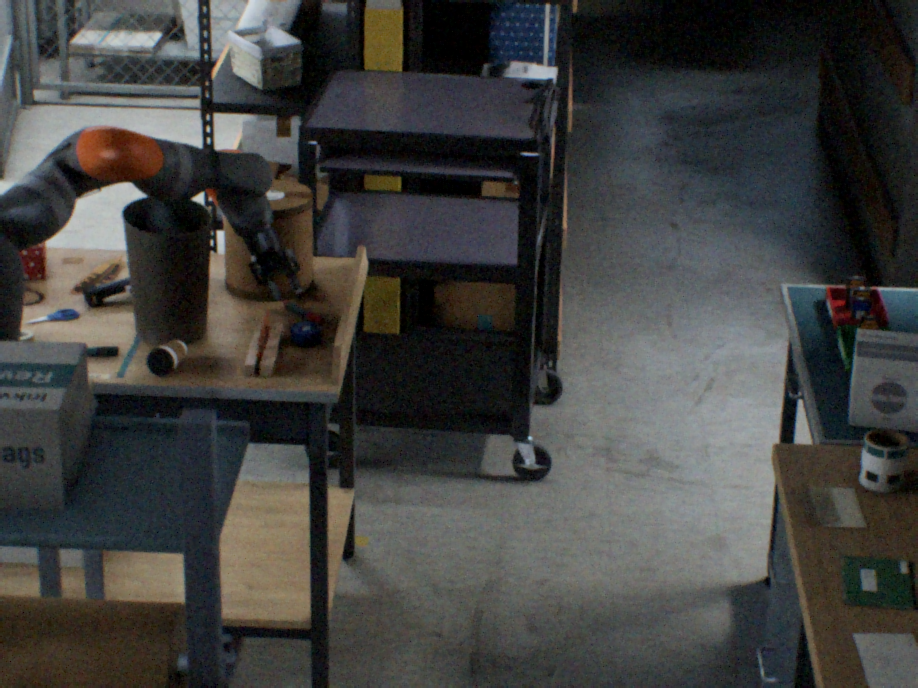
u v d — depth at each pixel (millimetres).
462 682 5187
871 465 4303
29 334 4897
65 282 5235
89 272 5298
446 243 6051
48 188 4406
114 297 5156
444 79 6207
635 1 11097
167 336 4882
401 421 6111
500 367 6413
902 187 7021
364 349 6513
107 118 9127
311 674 5051
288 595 5119
